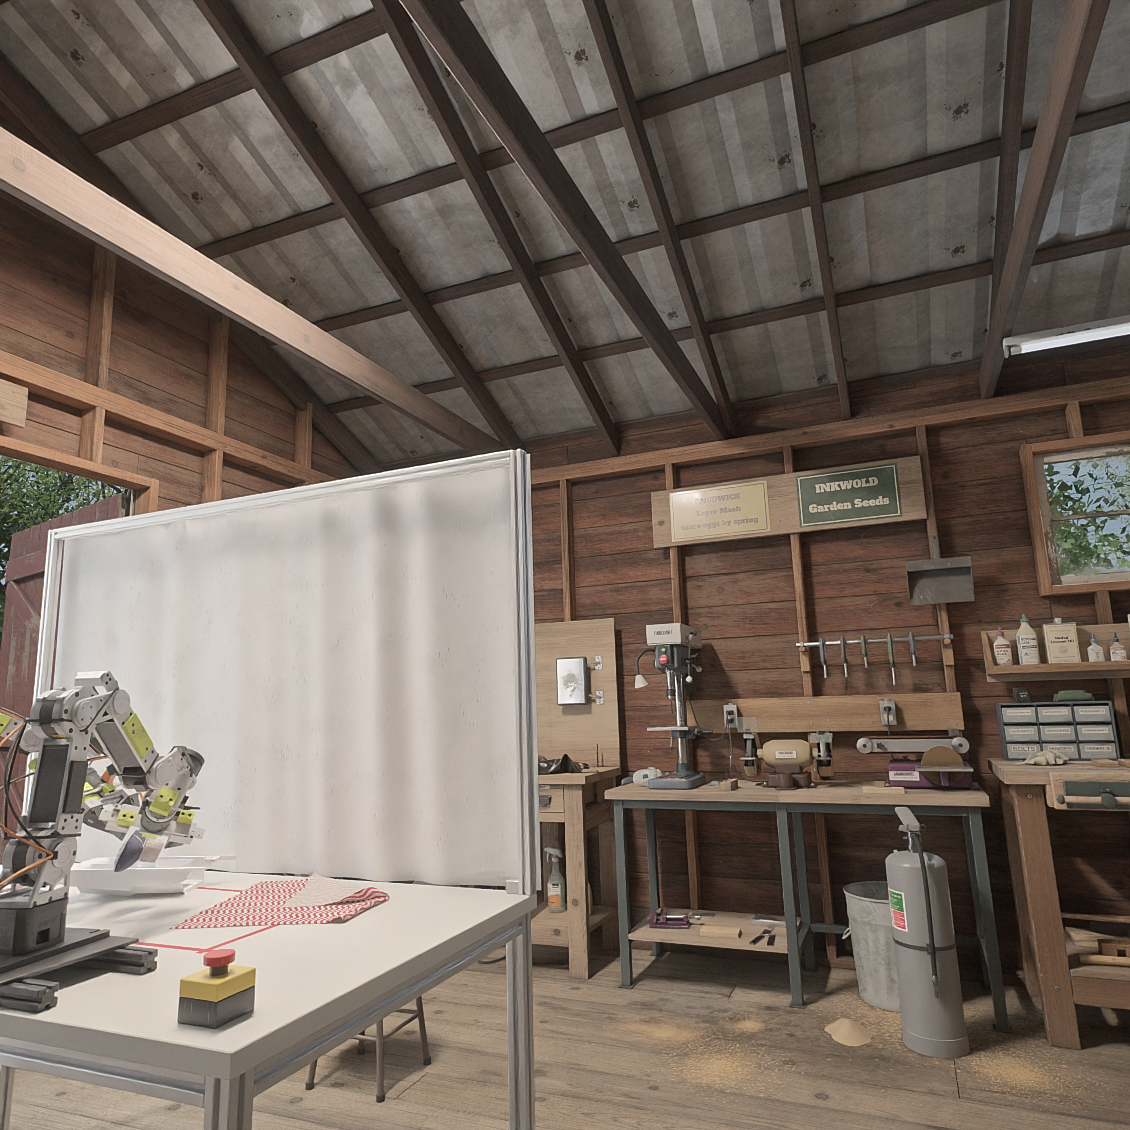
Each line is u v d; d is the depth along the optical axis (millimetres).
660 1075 2561
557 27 2726
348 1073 2650
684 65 2769
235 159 3288
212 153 3278
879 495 3739
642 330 2873
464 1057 2738
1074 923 3290
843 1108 2328
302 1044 1075
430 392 4342
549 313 3652
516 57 2811
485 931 1511
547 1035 2896
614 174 3155
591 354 3958
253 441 4105
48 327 3150
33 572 3847
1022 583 3553
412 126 3081
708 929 3361
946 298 3462
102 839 2296
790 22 2484
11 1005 1135
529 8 2674
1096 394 3474
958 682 3587
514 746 1820
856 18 2597
